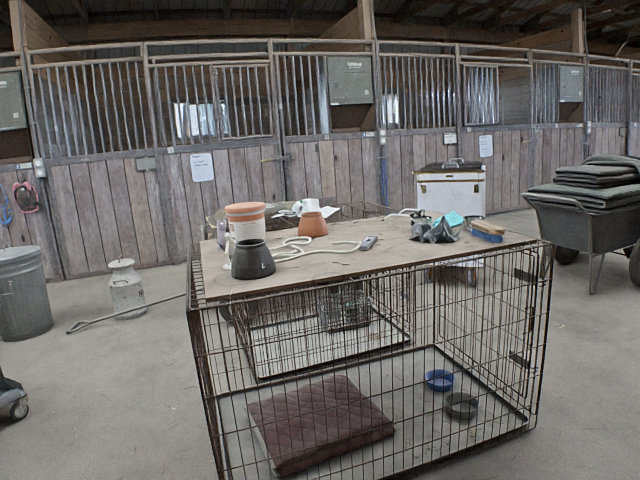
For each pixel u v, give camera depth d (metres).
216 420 1.654
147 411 1.811
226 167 4.207
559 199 2.530
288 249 1.445
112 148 3.861
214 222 2.631
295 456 1.367
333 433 1.468
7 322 2.540
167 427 1.695
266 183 4.381
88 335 2.649
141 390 1.984
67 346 2.498
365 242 1.397
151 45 3.783
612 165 2.869
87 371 2.183
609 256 3.440
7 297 2.503
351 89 4.542
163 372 2.148
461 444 1.460
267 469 1.417
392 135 4.822
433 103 4.936
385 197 4.956
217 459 1.227
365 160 4.777
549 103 5.562
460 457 1.400
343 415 1.554
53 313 3.075
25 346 2.514
